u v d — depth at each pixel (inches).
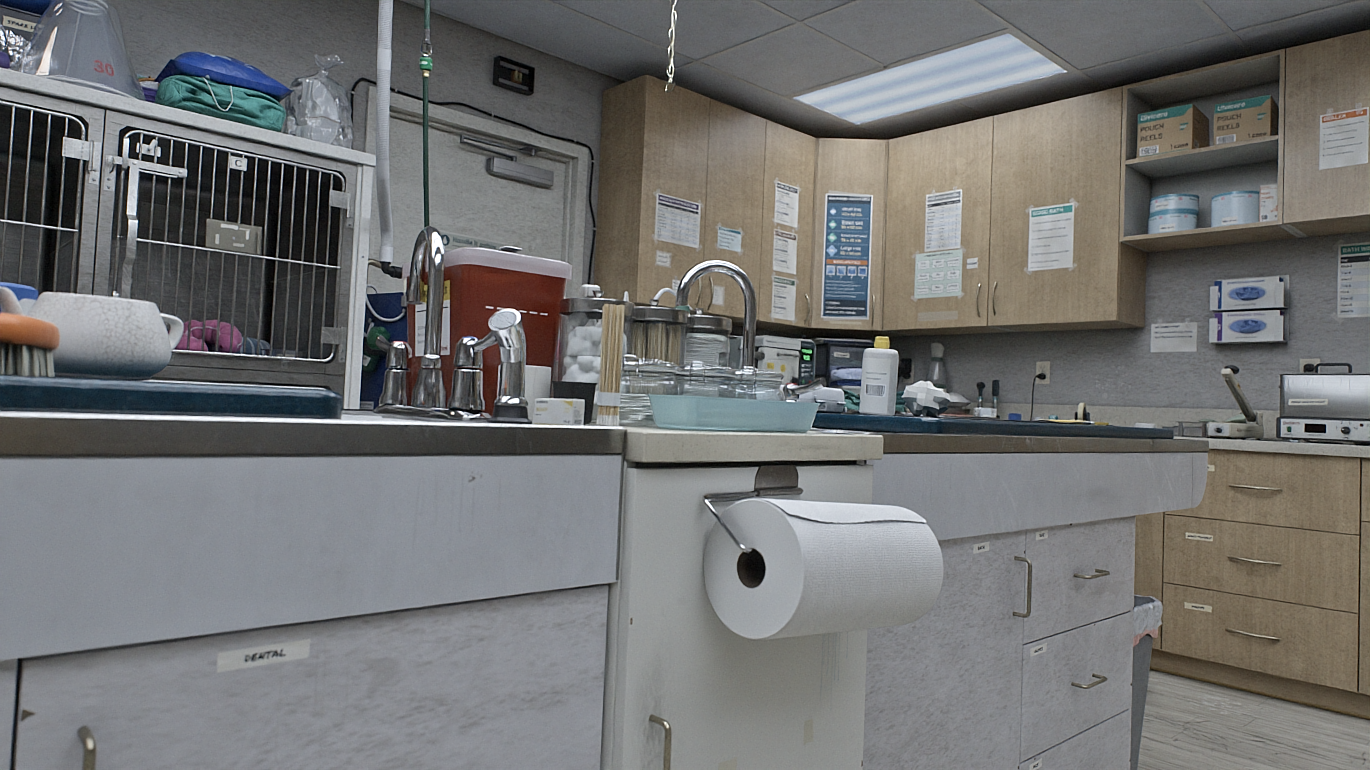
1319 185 131.72
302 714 30.16
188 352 90.57
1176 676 132.66
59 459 25.14
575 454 37.21
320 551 30.10
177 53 118.85
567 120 161.93
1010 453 62.88
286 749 29.80
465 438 33.68
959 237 175.33
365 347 105.57
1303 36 139.50
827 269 188.69
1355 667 116.12
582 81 164.22
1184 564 131.83
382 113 94.35
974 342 185.76
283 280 118.37
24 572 24.60
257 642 29.18
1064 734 69.85
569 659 37.65
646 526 39.02
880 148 189.26
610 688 38.85
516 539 35.34
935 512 56.26
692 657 40.90
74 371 32.76
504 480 34.97
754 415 44.48
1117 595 76.90
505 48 153.11
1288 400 128.41
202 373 92.05
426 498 32.72
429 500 32.80
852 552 39.37
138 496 26.46
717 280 169.82
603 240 164.43
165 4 117.88
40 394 25.23
